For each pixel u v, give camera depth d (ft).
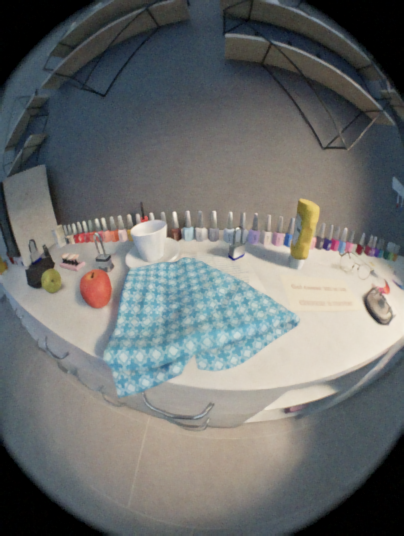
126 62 0.774
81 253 1.449
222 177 1.463
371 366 0.623
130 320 0.681
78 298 0.876
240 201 1.559
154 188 1.605
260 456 1.294
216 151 1.337
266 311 0.667
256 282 0.970
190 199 1.626
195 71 0.896
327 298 0.780
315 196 1.349
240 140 1.243
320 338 0.581
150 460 1.309
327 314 0.686
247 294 0.777
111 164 1.484
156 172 1.511
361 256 1.181
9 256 1.165
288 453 1.181
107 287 0.775
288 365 0.520
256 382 0.491
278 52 0.478
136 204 1.722
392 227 1.070
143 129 1.269
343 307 0.692
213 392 0.517
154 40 0.631
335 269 1.024
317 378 0.433
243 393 0.501
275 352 0.582
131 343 0.550
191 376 0.535
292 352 0.564
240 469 1.175
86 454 1.018
